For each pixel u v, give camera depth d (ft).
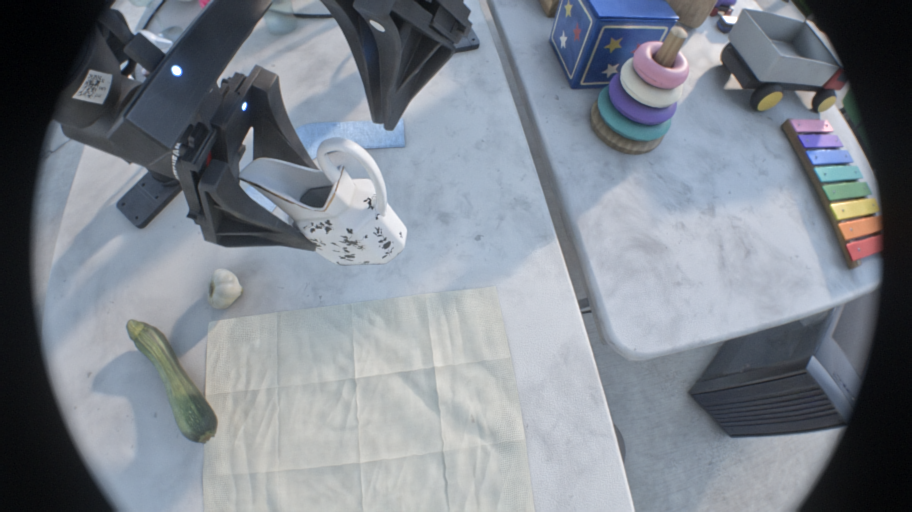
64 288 1.442
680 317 1.531
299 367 1.378
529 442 1.310
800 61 1.748
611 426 1.345
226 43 0.610
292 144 0.955
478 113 1.954
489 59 2.139
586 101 2.033
